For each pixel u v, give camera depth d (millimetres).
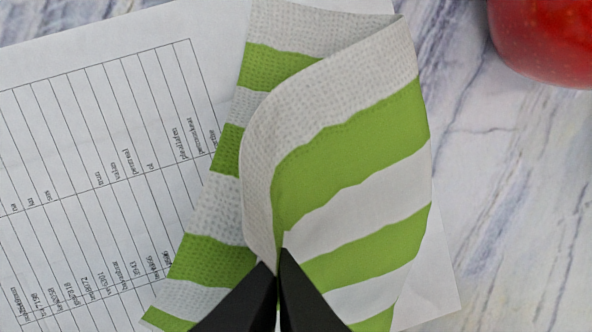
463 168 155
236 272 113
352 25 135
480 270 164
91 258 141
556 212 164
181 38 133
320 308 71
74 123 133
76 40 129
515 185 159
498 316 168
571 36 100
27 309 141
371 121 108
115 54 131
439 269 161
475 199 158
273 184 101
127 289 145
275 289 90
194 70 135
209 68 136
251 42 134
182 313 120
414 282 160
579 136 159
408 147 113
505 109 153
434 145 152
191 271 109
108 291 144
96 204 138
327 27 136
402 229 119
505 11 116
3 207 135
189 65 135
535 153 158
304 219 106
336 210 111
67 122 133
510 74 151
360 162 109
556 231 165
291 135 102
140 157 138
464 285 164
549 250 166
